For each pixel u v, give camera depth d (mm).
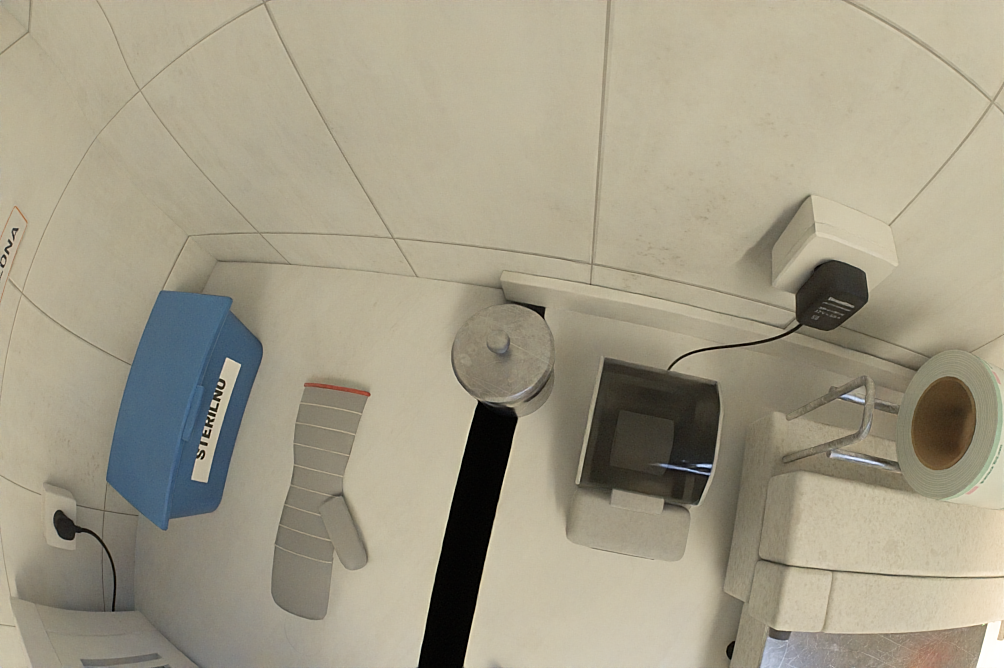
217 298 395
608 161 288
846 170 227
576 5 165
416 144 296
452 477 465
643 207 331
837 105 181
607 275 450
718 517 453
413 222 411
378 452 472
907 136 176
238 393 461
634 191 315
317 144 296
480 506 457
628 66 203
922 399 279
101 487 350
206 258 529
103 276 305
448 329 512
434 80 230
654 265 411
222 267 552
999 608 270
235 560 432
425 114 263
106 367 352
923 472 263
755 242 336
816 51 152
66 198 146
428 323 514
